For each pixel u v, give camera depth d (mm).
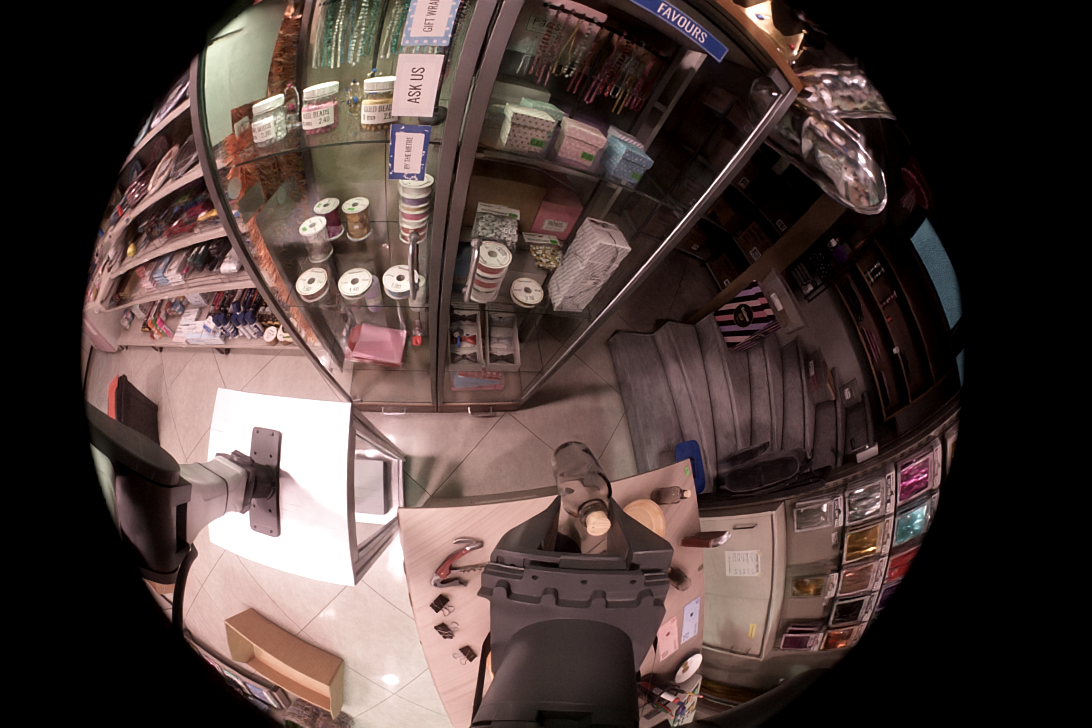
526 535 115
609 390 1708
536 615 76
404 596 845
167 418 597
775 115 161
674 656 300
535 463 1359
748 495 787
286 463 327
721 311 1559
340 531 314
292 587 633
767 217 2006
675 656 300
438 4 89
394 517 919
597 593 76
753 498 758
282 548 252
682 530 486
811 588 295
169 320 697
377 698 389
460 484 1202
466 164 286
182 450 606
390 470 1006
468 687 217
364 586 804
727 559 785
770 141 237
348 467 376
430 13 98
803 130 144
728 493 1029
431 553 353
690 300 2581
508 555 99
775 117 164
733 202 2624
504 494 1058
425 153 265
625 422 1634
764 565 585
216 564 424
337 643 552
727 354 1476
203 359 899
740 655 380
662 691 184
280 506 288
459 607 315
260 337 993
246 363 1043
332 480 349
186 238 390
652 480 528
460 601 322
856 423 659
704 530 976
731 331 1483
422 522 374
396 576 887
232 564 499
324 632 562
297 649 366
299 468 334
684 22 90
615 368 1790
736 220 2437
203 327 757
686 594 403
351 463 399
